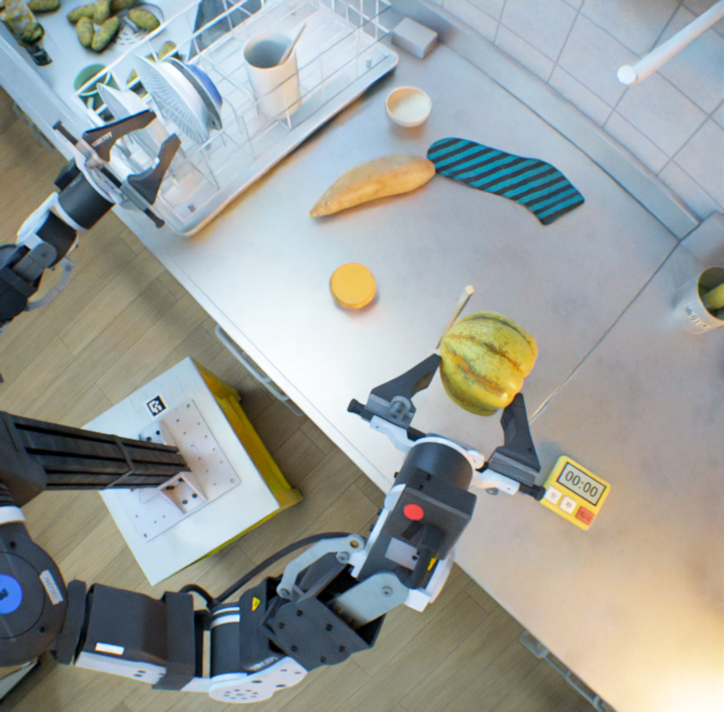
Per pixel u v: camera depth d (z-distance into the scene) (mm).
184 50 1096
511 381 476
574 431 719
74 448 637
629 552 684
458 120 818
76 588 405
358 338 748
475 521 698
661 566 679
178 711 1412
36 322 1656
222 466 1085
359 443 720
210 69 809
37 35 1008
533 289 760
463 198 789
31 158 1786
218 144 809
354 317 754
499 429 721
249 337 751
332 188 752
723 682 639
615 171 779
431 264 769
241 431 1431
